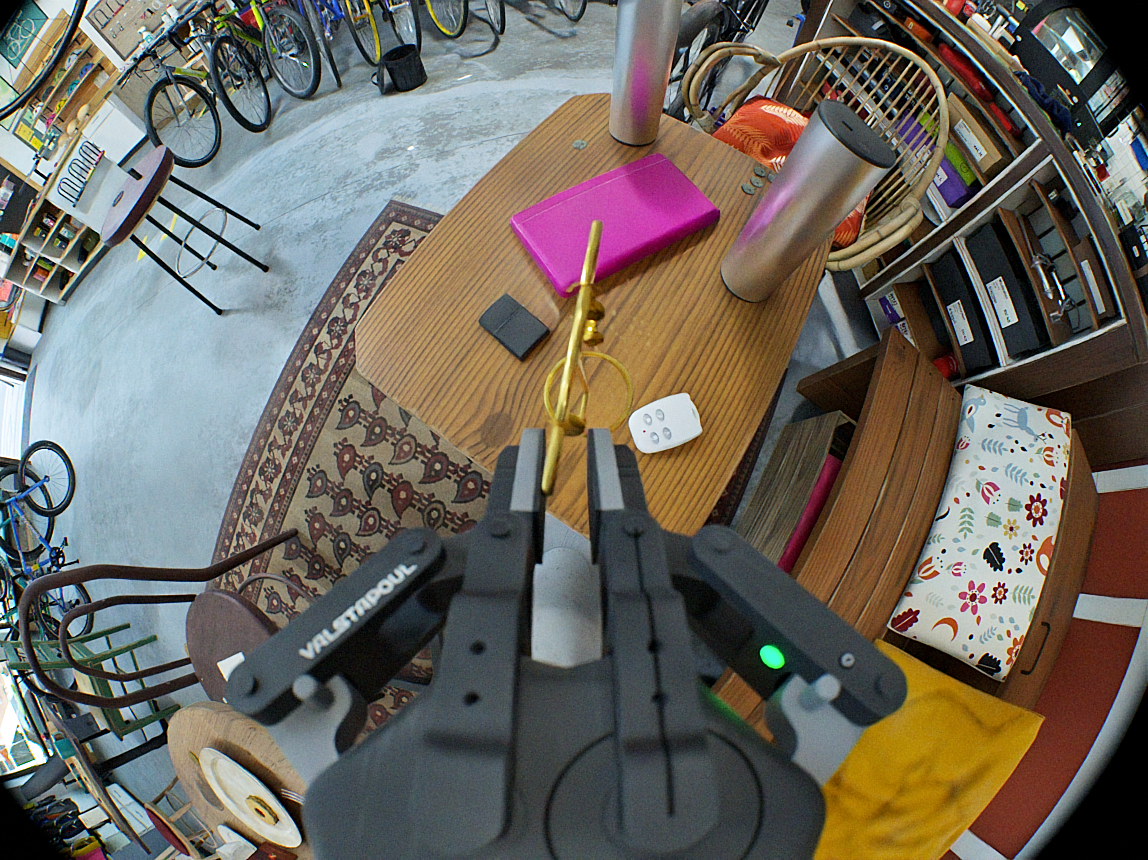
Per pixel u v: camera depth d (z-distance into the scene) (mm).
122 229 557
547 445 327
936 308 765
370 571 70
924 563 451
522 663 56
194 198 1369
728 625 74
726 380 328
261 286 1176
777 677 55
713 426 321
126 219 549
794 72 845
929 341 812
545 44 1353
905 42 423
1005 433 389
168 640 935
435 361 347
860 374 717
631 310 345
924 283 790
